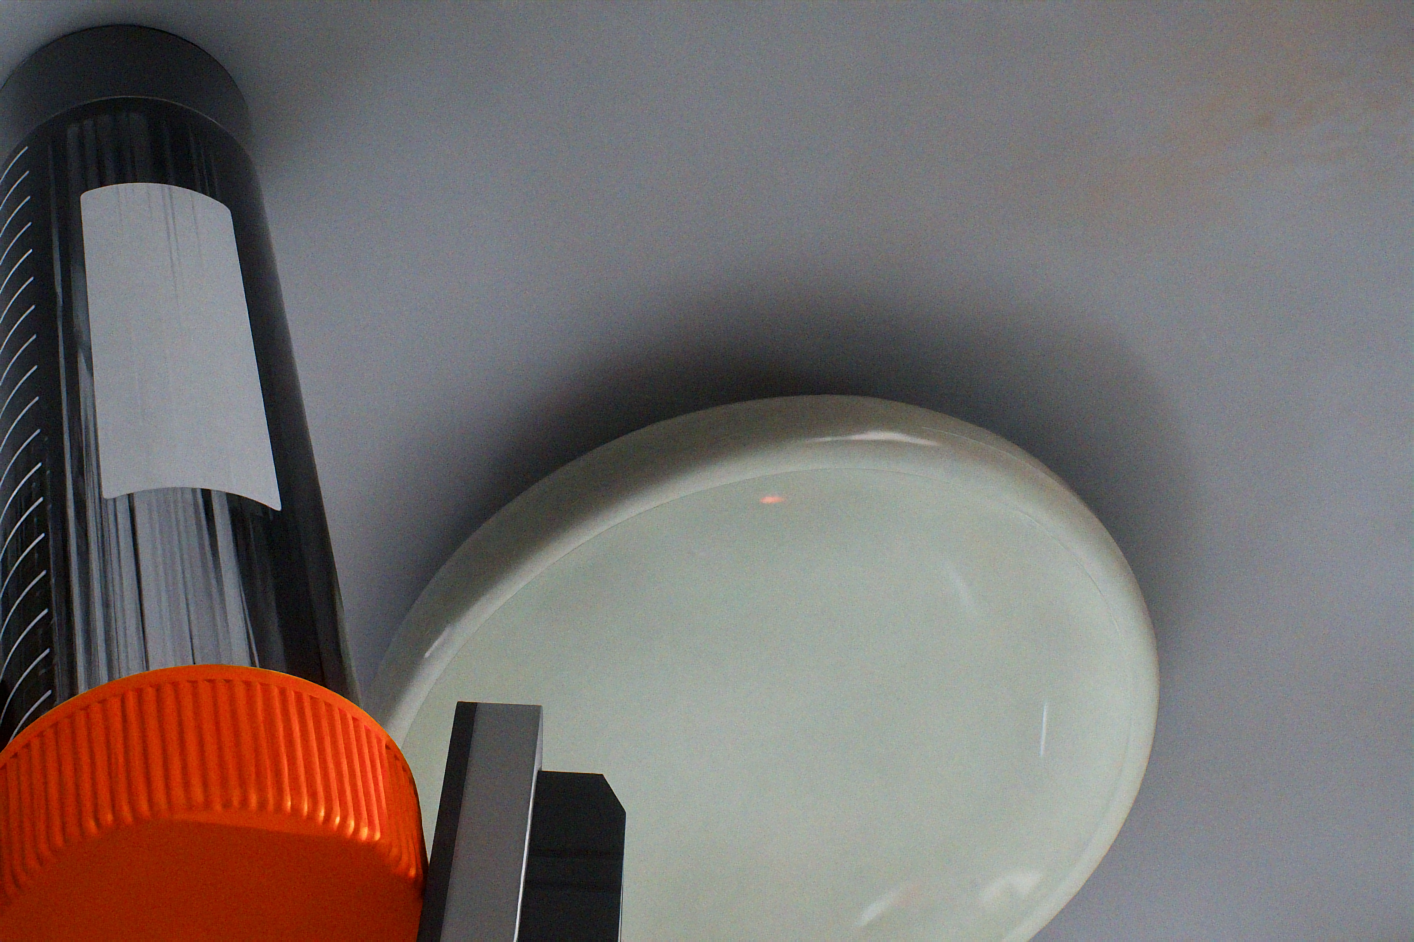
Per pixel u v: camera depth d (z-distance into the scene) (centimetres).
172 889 19.3
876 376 33.0
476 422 32.4
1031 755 35.3
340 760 19.8
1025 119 31.3
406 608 33.7
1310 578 36.1
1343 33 31.4
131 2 28.6
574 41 29.8
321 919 19.7
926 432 31.0
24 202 26.5
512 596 30.9
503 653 33.3
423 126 30.0
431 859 19.7
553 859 20.4
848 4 30.1
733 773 35.6
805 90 30.6
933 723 35.4
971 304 32.7
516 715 21.5
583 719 34.5
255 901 19.5
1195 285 33.1
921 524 33.3
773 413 30.9
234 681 19.9
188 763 19.2
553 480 31.2
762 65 30.3
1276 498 35.2
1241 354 33.8
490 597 30.9
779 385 32.8
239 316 24.7
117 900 19.3
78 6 28.5
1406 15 31.4
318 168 30.1
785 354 32.6
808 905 36.4
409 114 29.9
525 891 20.1
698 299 31.9
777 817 36.0
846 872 36.3
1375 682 37.4
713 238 31.5
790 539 33.4
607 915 19.8
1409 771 38.5
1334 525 35.6
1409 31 31.6
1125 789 34.4
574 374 32.2
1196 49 31.2
